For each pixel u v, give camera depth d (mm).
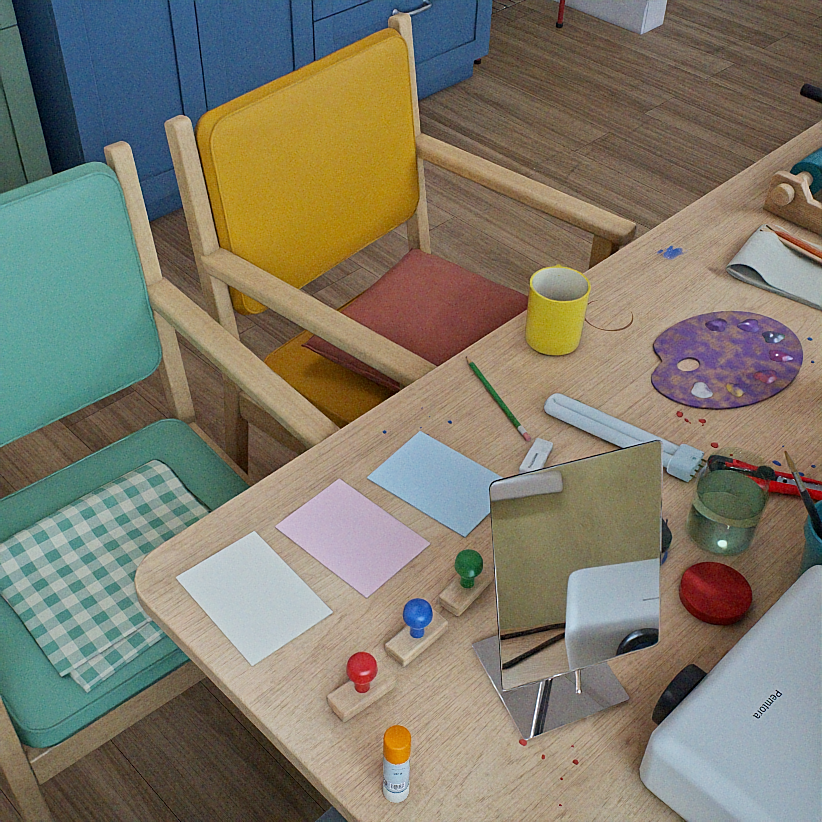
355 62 1804
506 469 1321
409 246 2182
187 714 1896
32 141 2670
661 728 964
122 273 1602
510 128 3450
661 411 1403
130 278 1617
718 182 3233
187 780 1806
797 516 1275
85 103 2606
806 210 1706
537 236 3006
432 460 1327
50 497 1642
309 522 1250
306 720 1065
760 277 1614
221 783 1803
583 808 1005
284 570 1198
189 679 1527
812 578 1088
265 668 1108
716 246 1682
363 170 1894
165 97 2773
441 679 1103
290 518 1254
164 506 1618
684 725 962
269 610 1158
